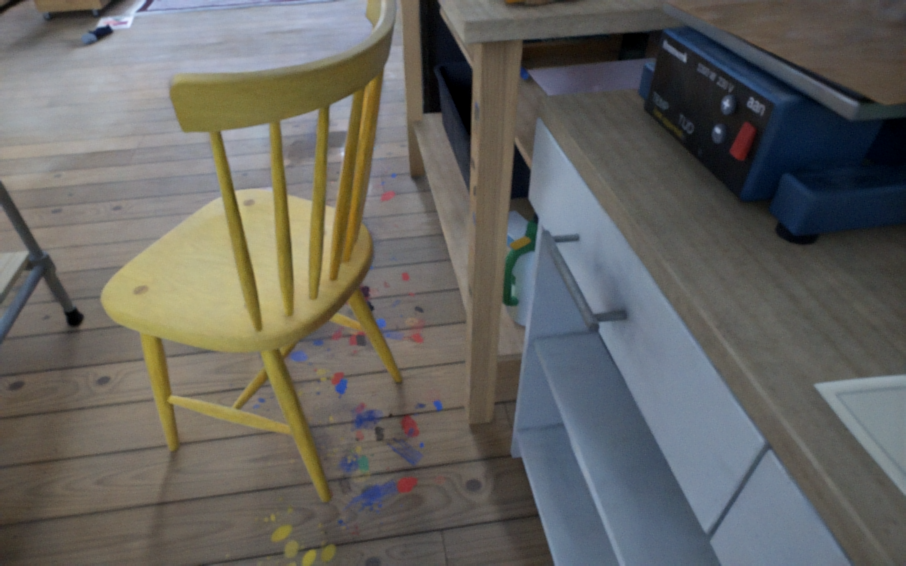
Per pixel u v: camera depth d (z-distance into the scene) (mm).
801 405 339
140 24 3802
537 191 757
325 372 1402
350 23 3693
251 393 1133
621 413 848
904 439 317
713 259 448
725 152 495
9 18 4003
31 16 4029
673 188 531
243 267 760
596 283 588
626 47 1441
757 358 368
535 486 1046
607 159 578
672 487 754
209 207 1161
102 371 1425
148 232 1896
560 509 1011
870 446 314
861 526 283
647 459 787
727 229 479
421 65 2037
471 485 1158
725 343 380
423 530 1089
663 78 581
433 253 1765
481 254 962
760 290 418
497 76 768
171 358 1453
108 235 1889
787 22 492
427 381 1372
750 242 464
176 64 3171
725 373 382
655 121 643
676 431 456
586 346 954
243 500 1147
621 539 703
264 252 1051
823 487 305
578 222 620
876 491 296
